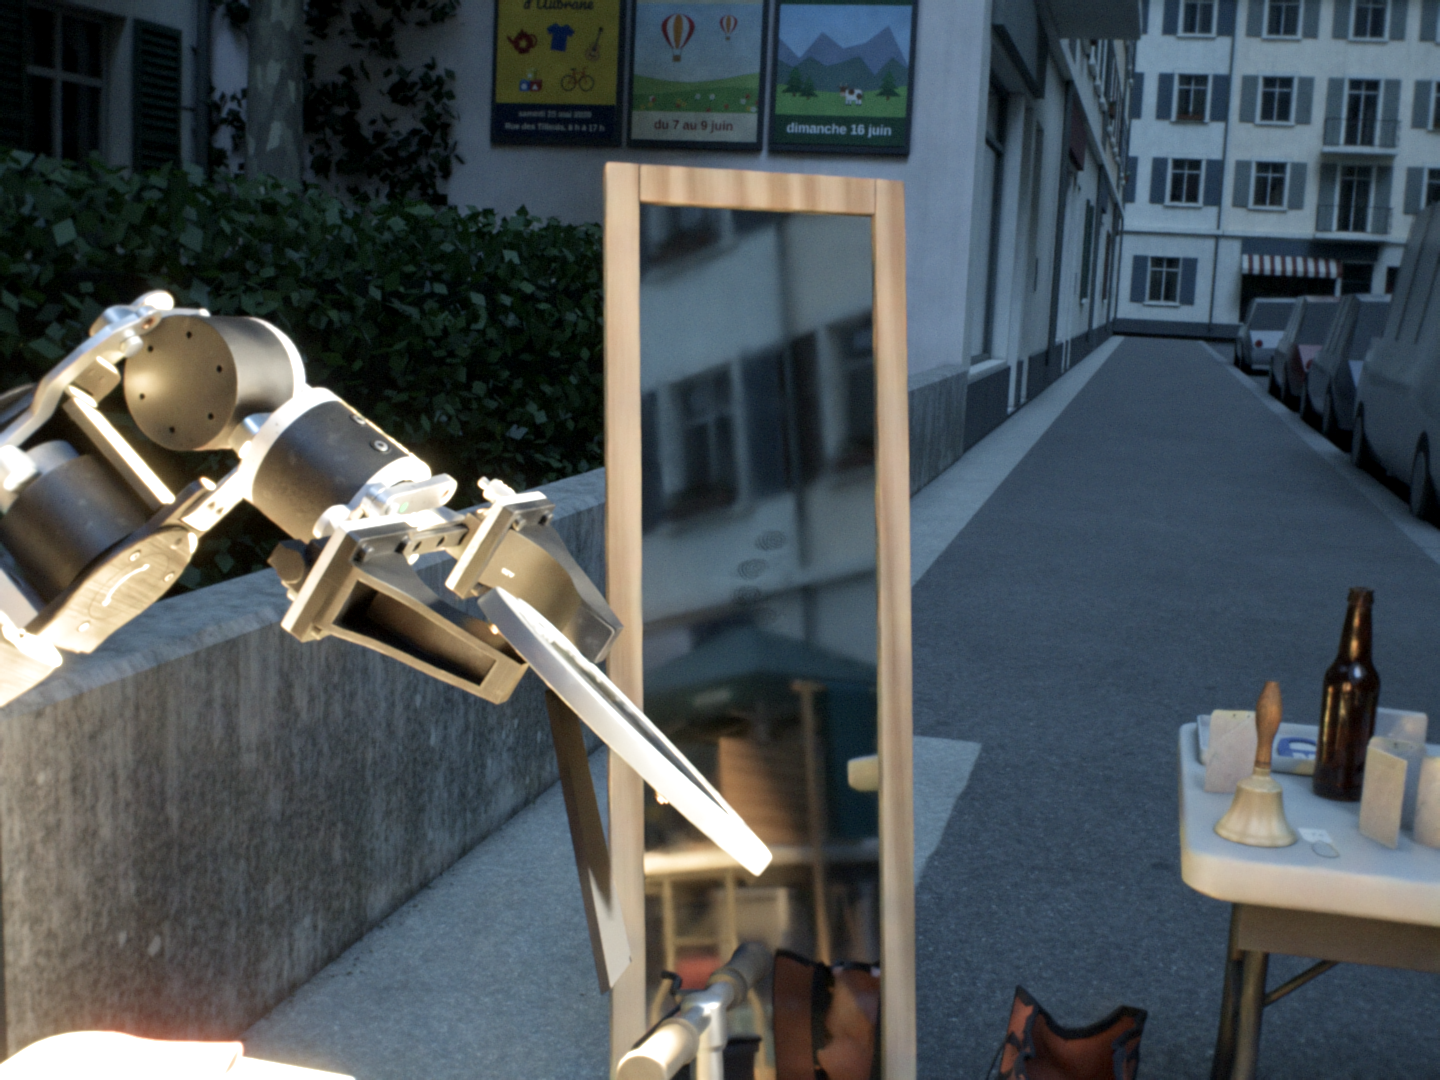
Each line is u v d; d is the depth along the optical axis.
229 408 0.679
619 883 1.960
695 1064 1.393
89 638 0.698
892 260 2.084
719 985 1.452
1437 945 1.607
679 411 2.012
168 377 0.687
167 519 0.674
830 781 2.046
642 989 1.962
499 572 0.723
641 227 2.007
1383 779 1.665
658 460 2.002
